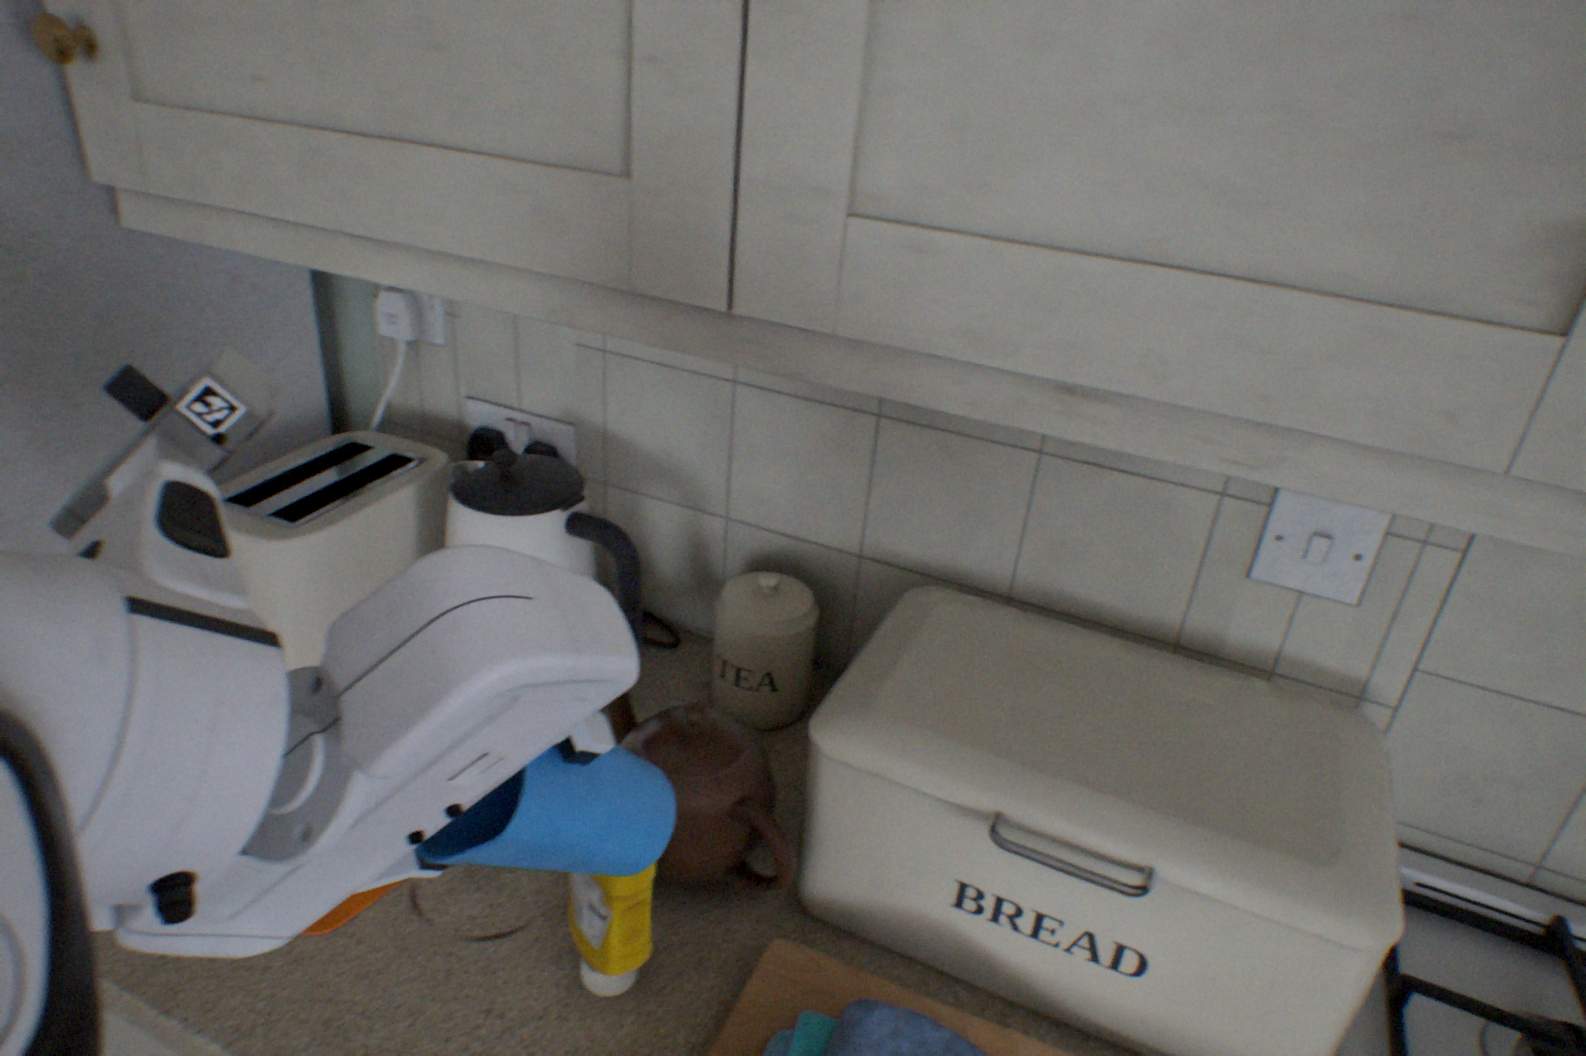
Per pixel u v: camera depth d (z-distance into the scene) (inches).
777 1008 28.94
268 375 44.92
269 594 36.65
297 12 27.88
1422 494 21.49
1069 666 33.27
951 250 22.77
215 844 10.69
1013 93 21.25
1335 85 18.88
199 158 31.19
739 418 40.95
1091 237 21.75
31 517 36.85
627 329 28.11
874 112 22.57
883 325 24.13
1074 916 28.32
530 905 32.51
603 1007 29.55
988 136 21.79
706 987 30.38
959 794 28.32
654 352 41.39
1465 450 20.12
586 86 25.19
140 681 9.85
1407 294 19.74
